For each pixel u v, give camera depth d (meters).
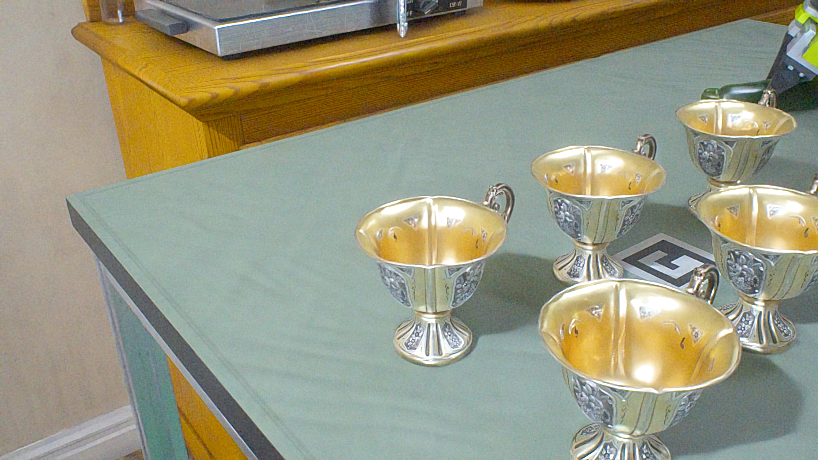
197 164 0.803
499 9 1.182
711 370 0.357
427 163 0.788
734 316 0.503
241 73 0.897
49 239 1.296
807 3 0.824
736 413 0.440
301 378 0.480
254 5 0.994
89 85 1.246
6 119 1.191
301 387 0.472
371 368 0.487
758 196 0.509
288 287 0.577
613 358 0.411
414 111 0.938
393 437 0.430
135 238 0.656
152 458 0.850
